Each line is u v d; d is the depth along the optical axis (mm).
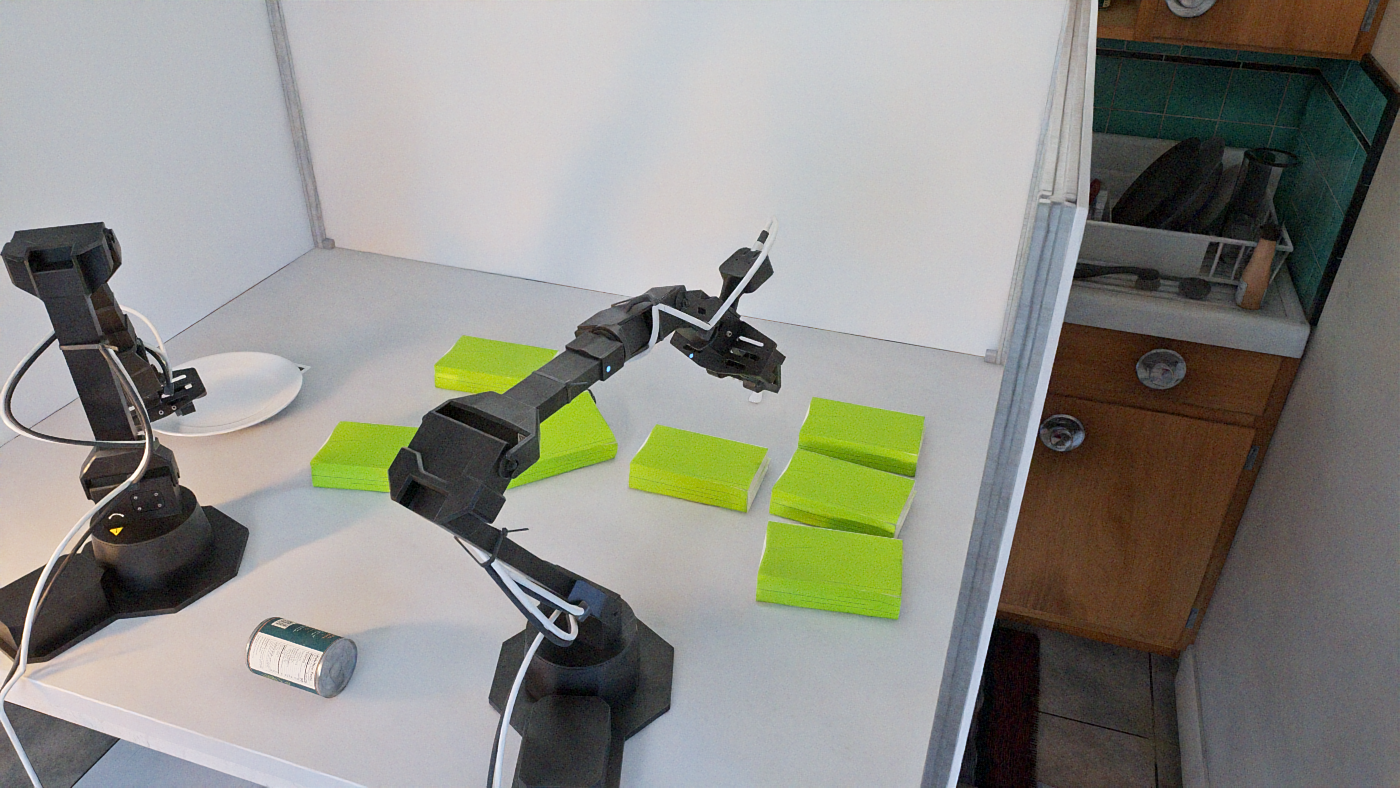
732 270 1161
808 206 1808
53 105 1545
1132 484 2136
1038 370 600
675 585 1338
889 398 1726
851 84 1677
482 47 1849
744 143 1786
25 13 1477
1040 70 1577
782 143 1764
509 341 1863
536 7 1779
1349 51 1847
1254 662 1857
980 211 1717
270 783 1153
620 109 1826
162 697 1169
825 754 1120
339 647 1165
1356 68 1881
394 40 1897
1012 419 626
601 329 1024
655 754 1116
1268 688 1755
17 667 1184
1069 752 2193
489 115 1914
